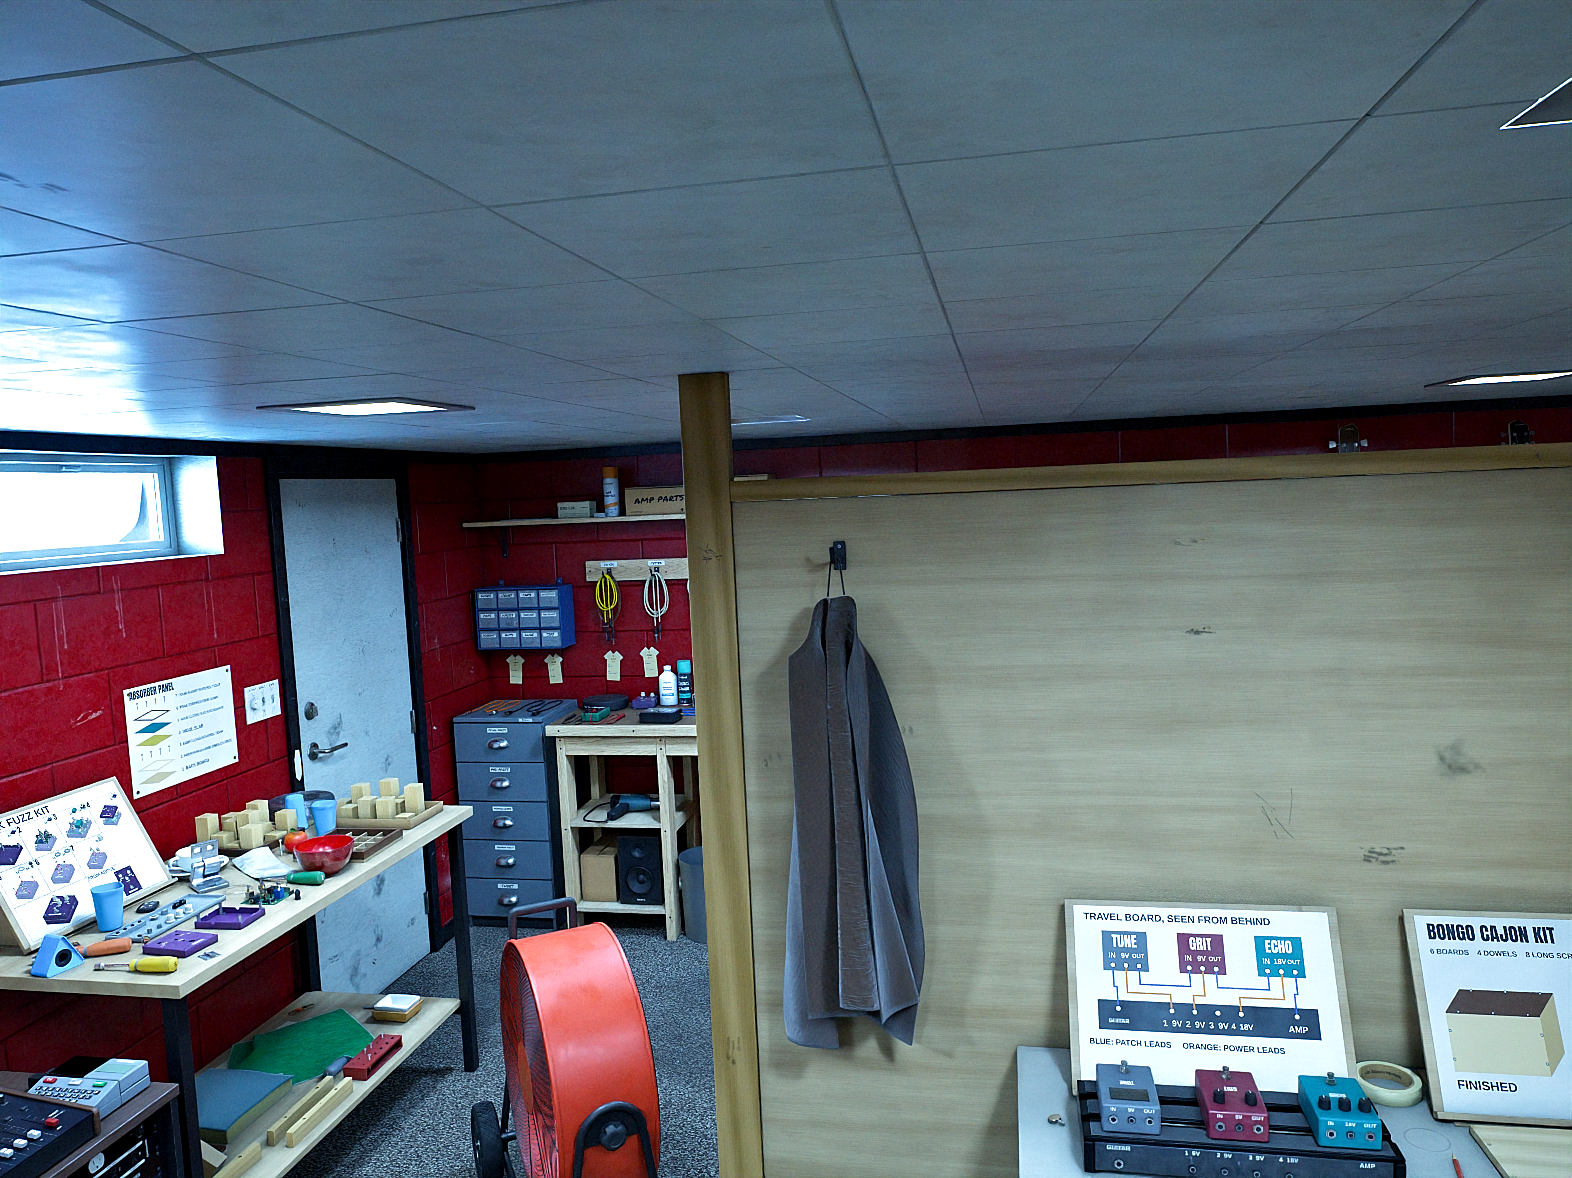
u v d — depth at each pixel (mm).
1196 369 2429
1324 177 856
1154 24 549
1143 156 778
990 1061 2080
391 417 2761
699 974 4225
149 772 3076
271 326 1325
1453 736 1869
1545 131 761
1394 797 1897
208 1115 2864
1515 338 2084
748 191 823
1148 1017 1891
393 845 3166
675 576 4868
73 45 519
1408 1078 1850
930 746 2046
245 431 3013
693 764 4866
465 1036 3567
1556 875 1858
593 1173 2466
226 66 550
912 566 2022
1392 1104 1801
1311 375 2729
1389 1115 1779
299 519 3760
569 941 2709
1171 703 1955
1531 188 921
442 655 4681
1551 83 663
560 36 533
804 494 2042
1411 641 1868
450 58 553
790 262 1089
